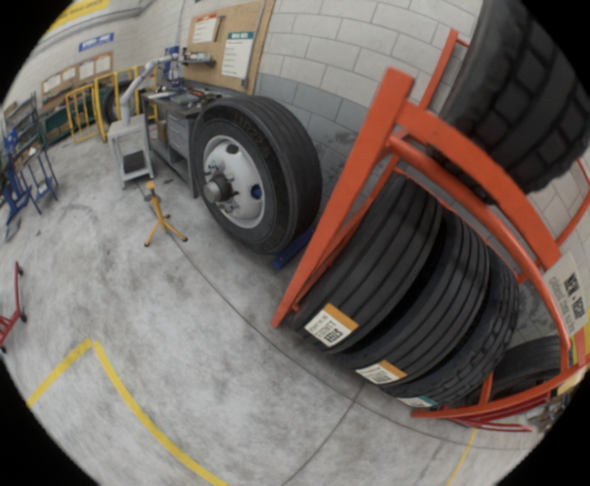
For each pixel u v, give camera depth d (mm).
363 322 579
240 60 1352
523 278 743
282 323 1278
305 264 643
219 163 994
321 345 738
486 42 90
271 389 955
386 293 550
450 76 644
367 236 588
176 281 1255
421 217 611
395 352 541
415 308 544
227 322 1182
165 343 949
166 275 1257
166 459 389
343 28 808
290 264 1624
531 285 732
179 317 1097
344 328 613
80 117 2200
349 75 1017
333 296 611
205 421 698
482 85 144
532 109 90
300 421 835
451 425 758
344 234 1031
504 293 462
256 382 965
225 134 918
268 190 916
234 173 954
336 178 1535
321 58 1035
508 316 416
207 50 1457
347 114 1194
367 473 540
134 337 883
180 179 1980
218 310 1218
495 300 466
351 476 530
